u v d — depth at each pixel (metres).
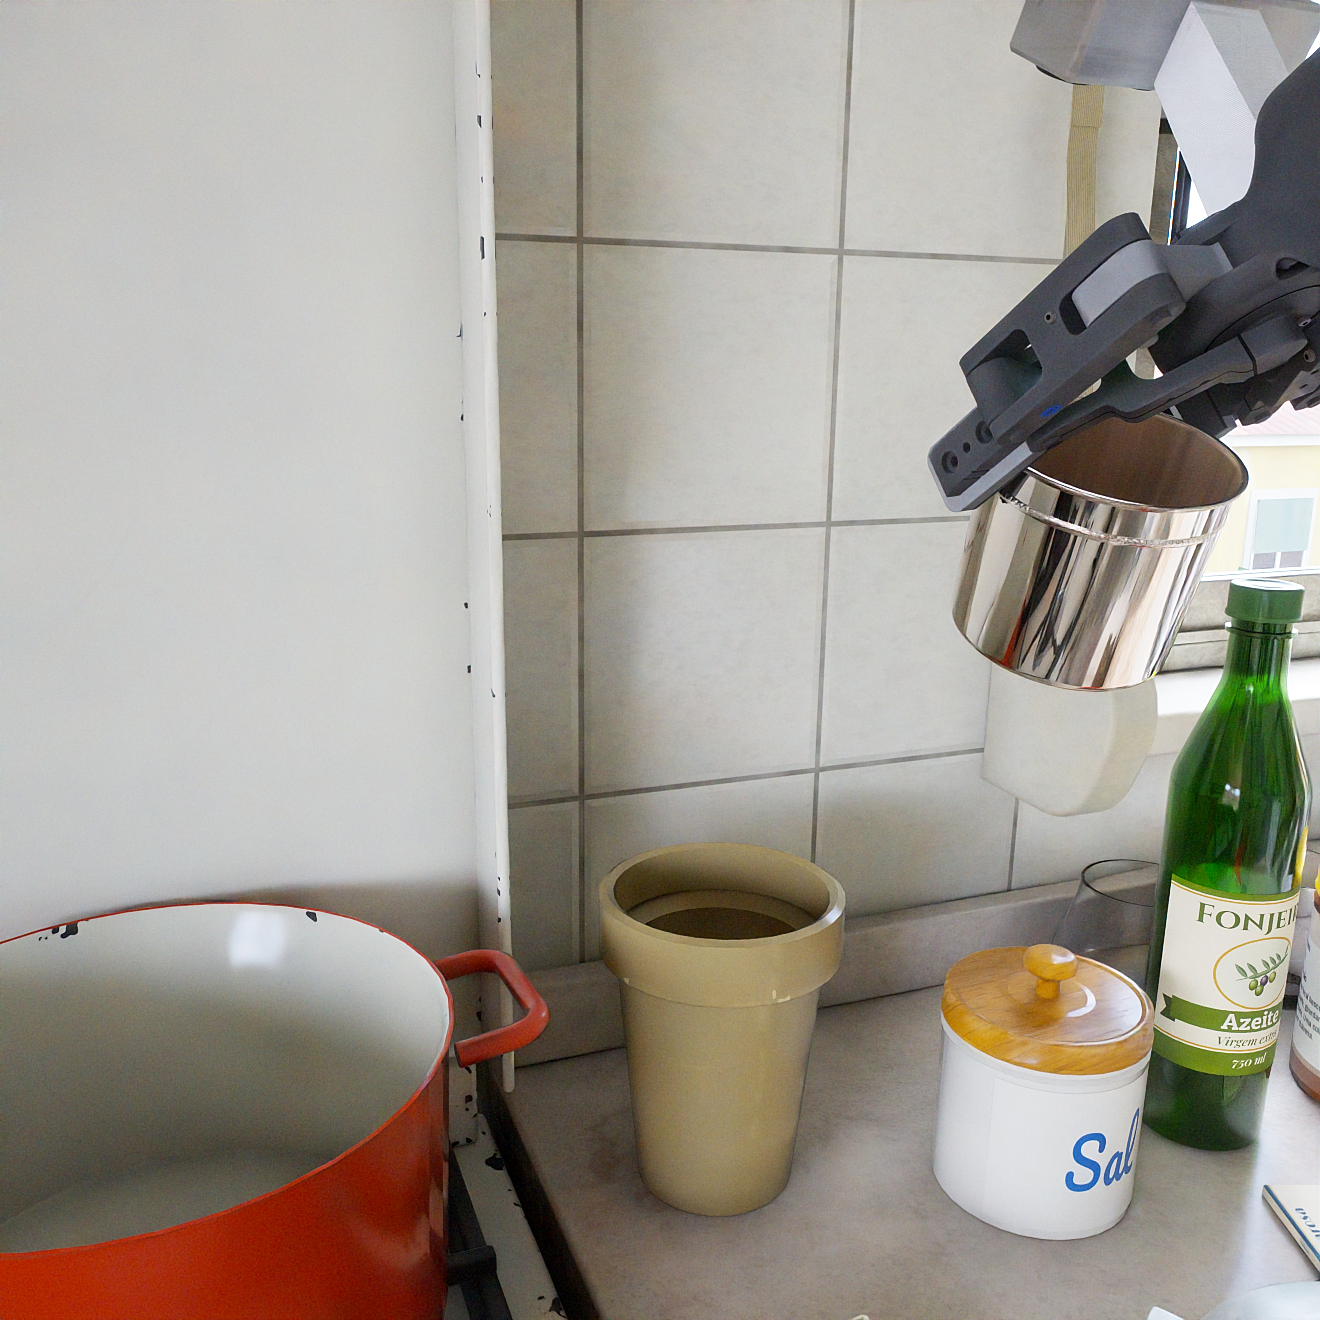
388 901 0.594
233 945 0.550
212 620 0.537
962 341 0.717
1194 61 0.309
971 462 0.346
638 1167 0.608
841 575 0.725
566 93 0.606
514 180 0.607
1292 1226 0.571
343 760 0.571
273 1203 0.364
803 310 0.677
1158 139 0.811
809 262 0.672
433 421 0.552
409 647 0.570
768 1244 0.564
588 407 0.647
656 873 0.622
